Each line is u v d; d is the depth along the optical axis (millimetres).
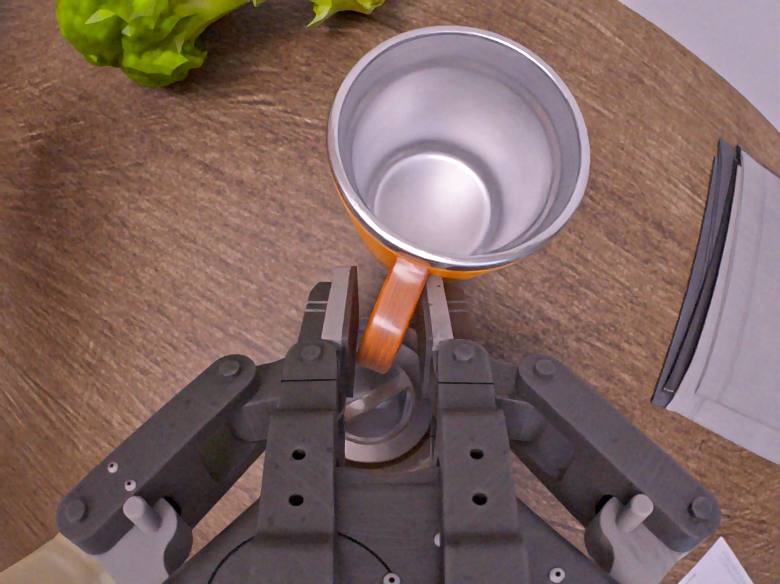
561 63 208
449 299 122
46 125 202
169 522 63
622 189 203
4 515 181
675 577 187
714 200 202
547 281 199
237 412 87
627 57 210
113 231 198
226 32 207
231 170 201
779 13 132
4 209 197
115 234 197
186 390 83
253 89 204
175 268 197
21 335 192
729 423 188
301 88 204
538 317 198
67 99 203
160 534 60
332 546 51
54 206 198
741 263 189
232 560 53
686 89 210
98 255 196
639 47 211
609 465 69
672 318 199
